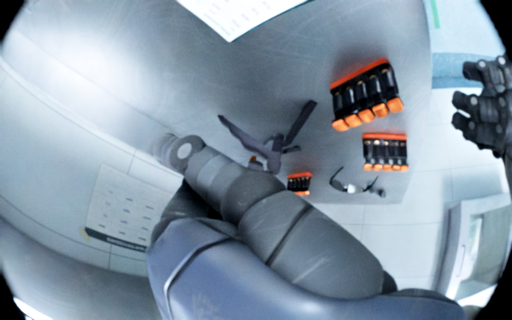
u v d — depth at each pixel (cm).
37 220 19.5
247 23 17.7
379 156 31.1
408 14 9.6
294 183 67.8
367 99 19.4
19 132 15.9
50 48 18.1
